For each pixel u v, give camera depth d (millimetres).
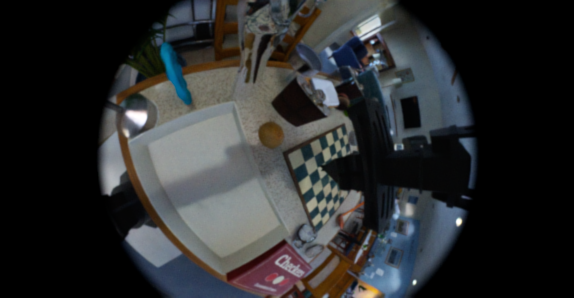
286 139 236
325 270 1957
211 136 148
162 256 111
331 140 328
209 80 138
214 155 152
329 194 330
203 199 138
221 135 158
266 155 210
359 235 2931
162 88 87
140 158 63
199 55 537
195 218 126
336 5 281
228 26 161
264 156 208
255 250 160
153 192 72
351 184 104
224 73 152
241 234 172
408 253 1360
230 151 168
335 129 343
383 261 1733
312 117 185
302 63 147
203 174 141
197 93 129
